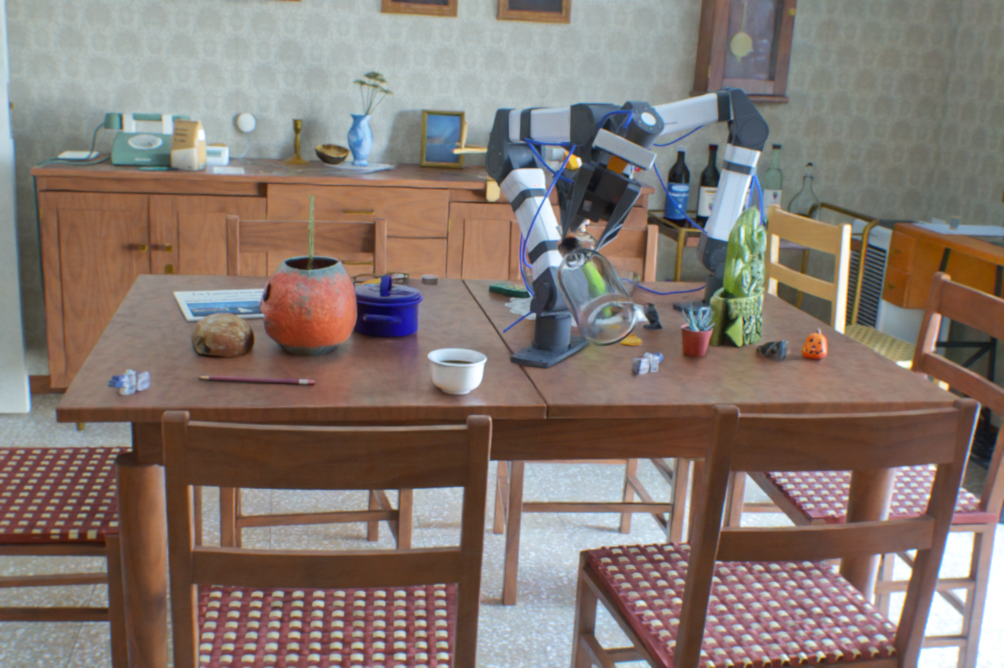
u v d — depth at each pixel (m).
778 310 2.333
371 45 3.745
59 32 3.559
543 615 2.556
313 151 3.808
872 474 1.834
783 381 1.822
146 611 1.668
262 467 1.266
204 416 1.550
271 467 1.267
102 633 2.376
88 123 3.651
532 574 2.751
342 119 3.796
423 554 1.337
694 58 3.958
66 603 2.490
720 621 1.656
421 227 3.475
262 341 1.885
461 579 1.358
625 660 1.937
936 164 4.237
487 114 3.881
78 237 3.293
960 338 4.082
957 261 3.652
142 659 1.690
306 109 3.765
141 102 3.663
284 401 1.586
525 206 1.895
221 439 1.257
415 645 1.547
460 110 3.860
